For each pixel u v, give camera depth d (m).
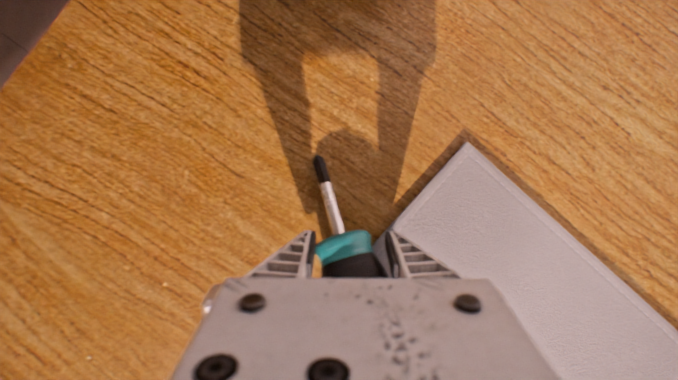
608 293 0.185
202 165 0.193
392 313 0.089
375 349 0.077
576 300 0.185
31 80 0.195
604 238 0.191
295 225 0.191
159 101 0.194
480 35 0.195
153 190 0.192
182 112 0.194
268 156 0.193
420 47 0.195
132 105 0.194
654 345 0.184
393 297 0.095
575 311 0.185
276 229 0.191
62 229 0.192
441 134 0.193
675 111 0.193
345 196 0.192
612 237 0.191
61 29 0.196
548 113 0.194
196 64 0.195
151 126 0.194
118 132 0.194
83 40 0.196
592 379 0.184
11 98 0.195
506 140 0.193
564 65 0.195
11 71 0.991
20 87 0.195
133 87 0.195
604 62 0.195
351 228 0.191
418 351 0.077
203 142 0.193
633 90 0.194
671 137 0.193
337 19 0.196
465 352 0.077
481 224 0.187
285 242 0.191
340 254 0.163
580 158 0.193
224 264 0.191
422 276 0.136
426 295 0.096
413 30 0.196
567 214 0.191
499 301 0.094
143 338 0.189
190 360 0.074
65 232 0.192
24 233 0.192
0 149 0.193
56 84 0.195
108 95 0.195
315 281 0.102
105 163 0.193
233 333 0.082
